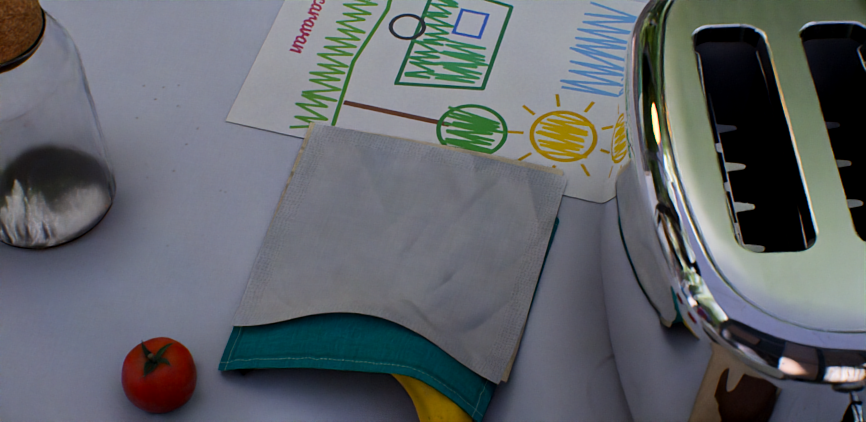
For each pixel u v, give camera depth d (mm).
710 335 713
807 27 824
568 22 1101
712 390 740
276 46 1087
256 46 1089
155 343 880
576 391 898
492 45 1086
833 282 711
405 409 891
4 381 905
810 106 783
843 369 691
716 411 750
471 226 976
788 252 722
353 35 1094
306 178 1003
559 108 1046
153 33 1098
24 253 968
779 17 828
